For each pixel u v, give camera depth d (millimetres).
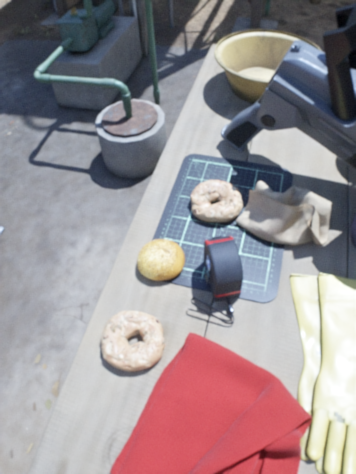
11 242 1585
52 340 1314
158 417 465
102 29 2048
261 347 532
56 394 1196
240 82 827
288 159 758
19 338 1321
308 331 539
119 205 1681
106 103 2081
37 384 1218
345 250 623
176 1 3075
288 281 594
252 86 815
